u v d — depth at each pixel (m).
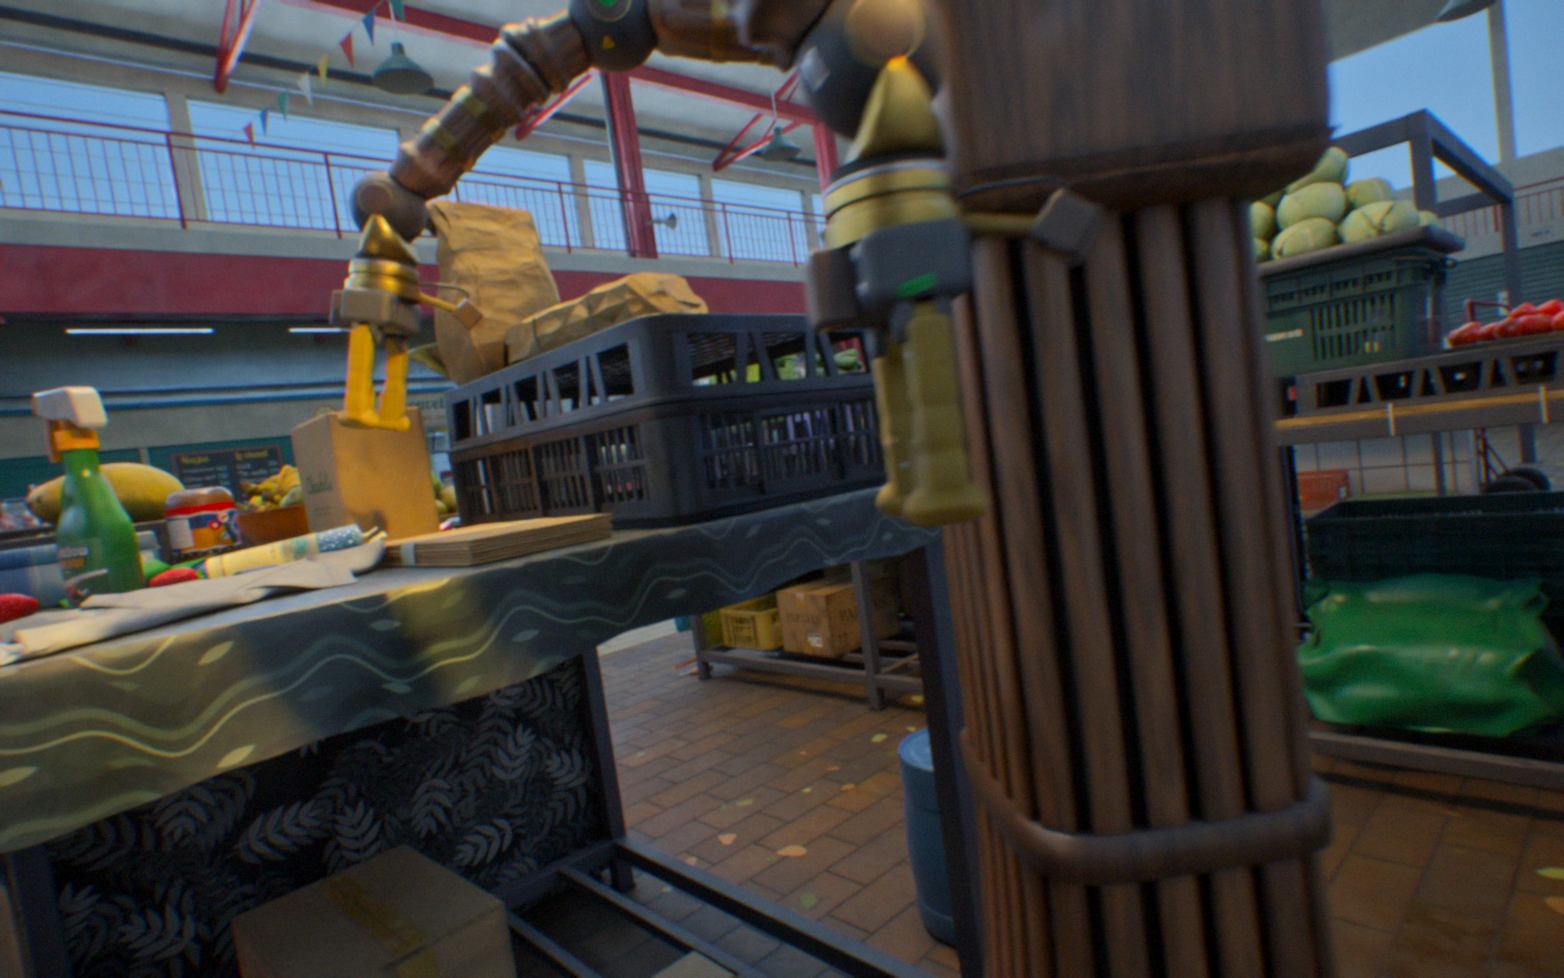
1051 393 0.534
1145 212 0.526
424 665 0.653
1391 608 1.978
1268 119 0.484
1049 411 0.535
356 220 0.818
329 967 1.125
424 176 0.814
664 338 0.871
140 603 0.671
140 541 1.048
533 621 0.712
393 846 1.628
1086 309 0.551
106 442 9.324
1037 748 0.569
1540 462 6.557
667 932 1.488
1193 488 0.537
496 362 1.207
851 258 0.391
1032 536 0.548
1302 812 0.547
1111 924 0.556
